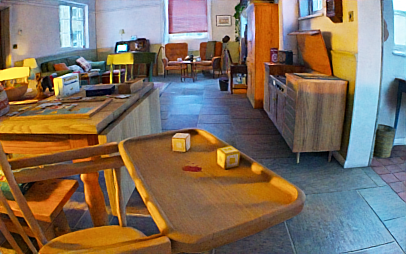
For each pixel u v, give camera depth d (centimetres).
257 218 36.4
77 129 86.3
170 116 376.9
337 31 216.5
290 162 228.9
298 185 191.0
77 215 157.7
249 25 429.2
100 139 86.9
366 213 147.6
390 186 173.2
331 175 201.1
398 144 247.8
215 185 48.6
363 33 178.0
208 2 755.6
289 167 219.9
